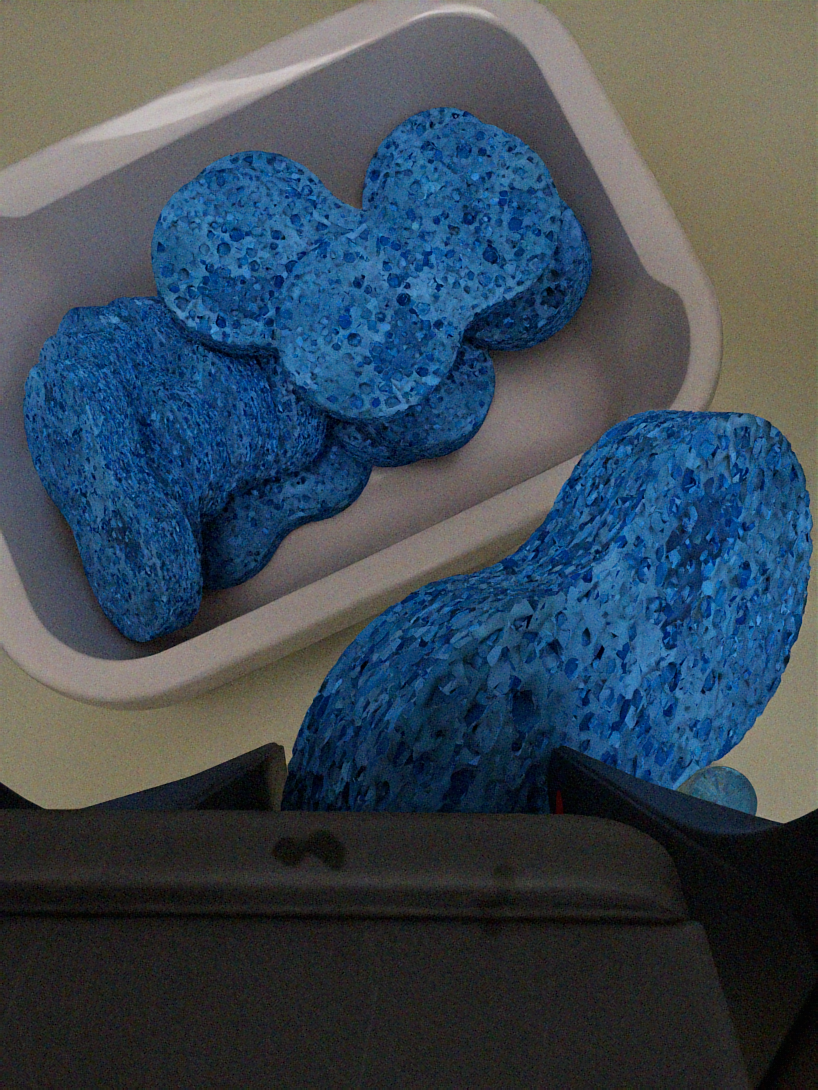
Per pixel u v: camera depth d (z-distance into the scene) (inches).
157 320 17.59
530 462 19.32
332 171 18.52
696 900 3.09
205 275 14.71
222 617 18.96
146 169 16.27
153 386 16.52
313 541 19.59
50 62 21.81
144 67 21.66
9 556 14.86
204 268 14.71
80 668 14.32
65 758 19.28
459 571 14.75
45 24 21.97
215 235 14.73
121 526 15.23
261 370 16.75
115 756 19.22
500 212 14.36
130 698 14.14
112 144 15.77
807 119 20.53
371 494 19.70
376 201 18.01
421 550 14.36
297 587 18.81
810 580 18.98
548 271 16.14
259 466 17.02
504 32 15.79
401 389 14.22
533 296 16.22
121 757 19.21
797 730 18.54
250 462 16.64
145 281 19.10
